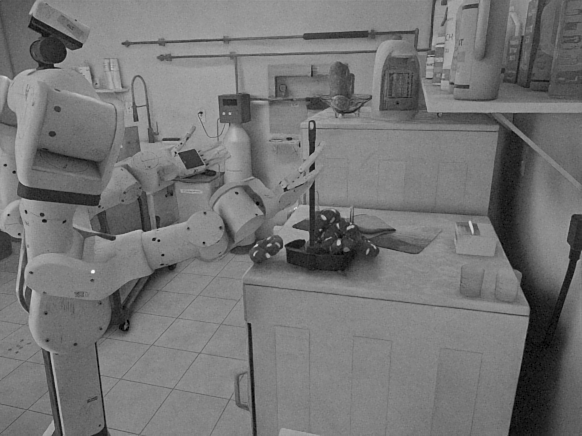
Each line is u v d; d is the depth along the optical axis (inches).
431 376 46.35
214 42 144.27
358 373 48.59
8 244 153.10
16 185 41.63
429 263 50.78
